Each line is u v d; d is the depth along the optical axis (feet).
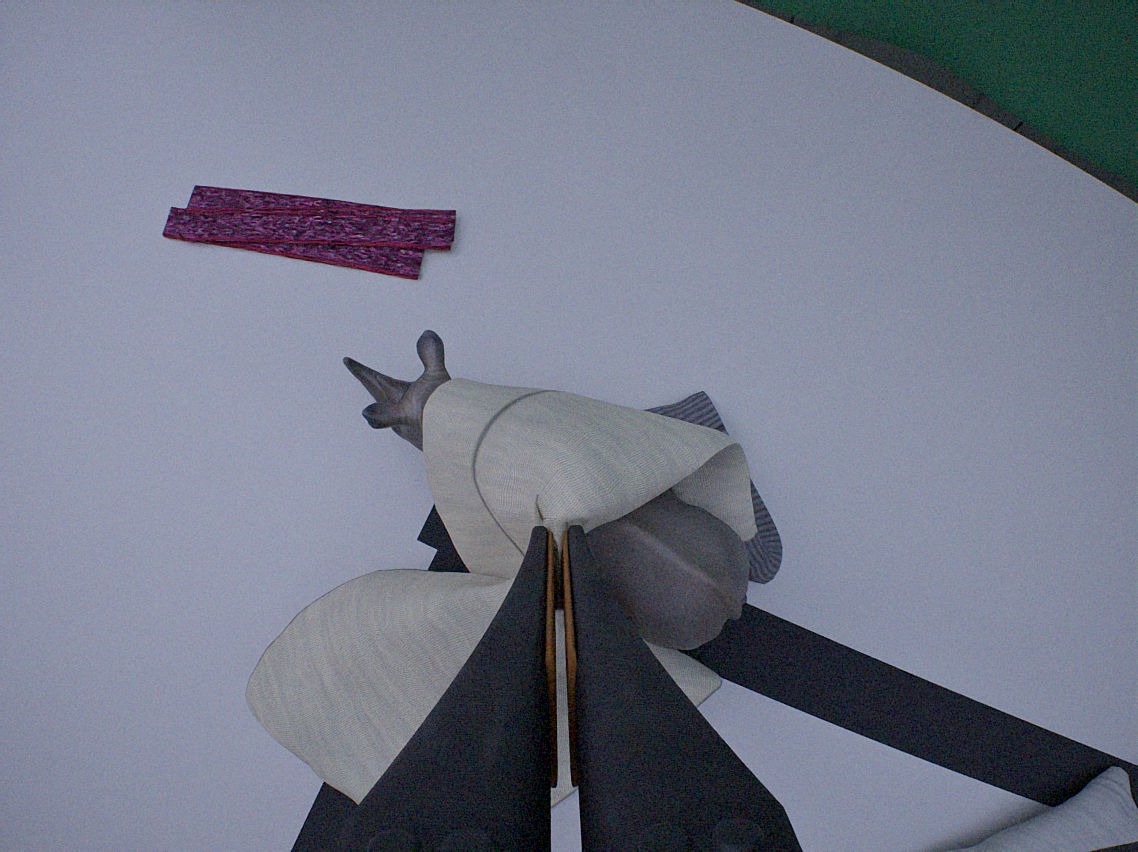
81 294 0.813
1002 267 0.864
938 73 2.867
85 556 0.746
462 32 0.909
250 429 0.785
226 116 0.872
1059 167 0.905
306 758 0.673
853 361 0.827
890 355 0.831
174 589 0.744
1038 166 0.903
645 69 0.905
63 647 0.723
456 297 0.826
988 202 0.884
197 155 0.858
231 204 0.841
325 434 0.787
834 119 0.900
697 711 0.270
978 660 0.758
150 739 0.708
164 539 0.755
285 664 0.690
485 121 0.879
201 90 0.881
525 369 0.811
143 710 0.714
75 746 0.700
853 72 0.919
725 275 0.844
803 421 0.809
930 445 0.809
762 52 0.919
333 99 0.880
